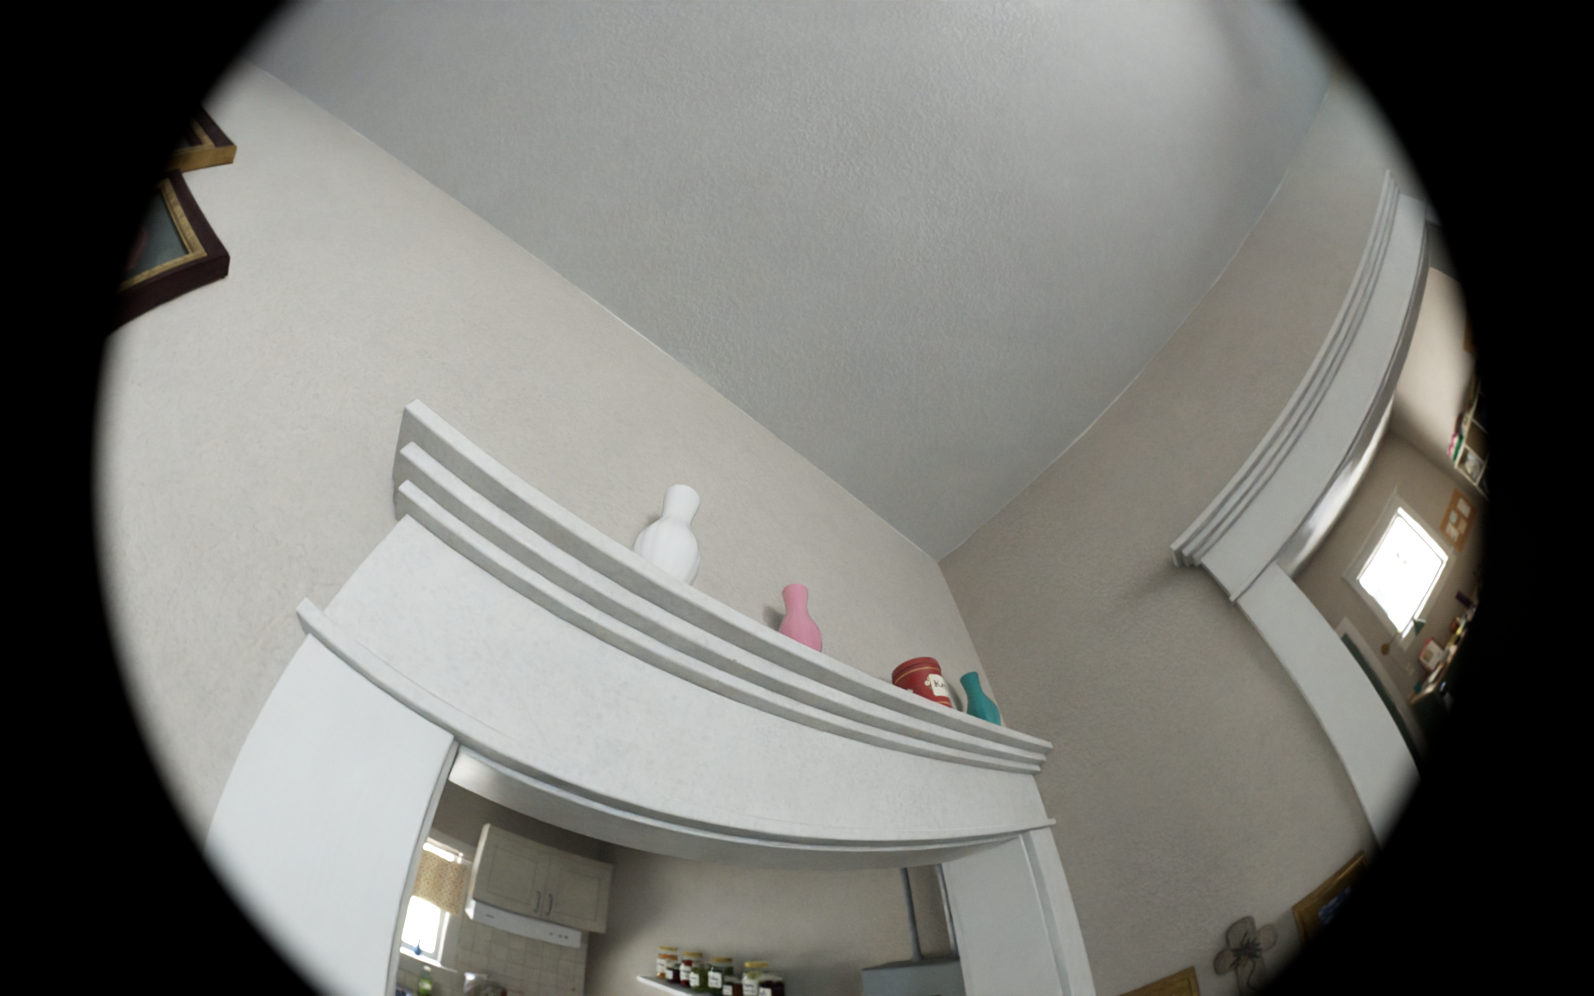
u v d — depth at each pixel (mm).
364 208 379
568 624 298
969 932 404
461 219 618
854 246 807
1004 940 351
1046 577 932
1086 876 404
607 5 451
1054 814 551
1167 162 618
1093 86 544
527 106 563
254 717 70
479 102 526
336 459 217
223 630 75
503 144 602
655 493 543
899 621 790
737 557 575
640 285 825
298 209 241
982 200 745
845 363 945
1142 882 312
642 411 663
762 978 621
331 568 175
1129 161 642
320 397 222
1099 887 367
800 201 753
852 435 1042
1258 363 599
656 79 581
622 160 674
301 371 209
